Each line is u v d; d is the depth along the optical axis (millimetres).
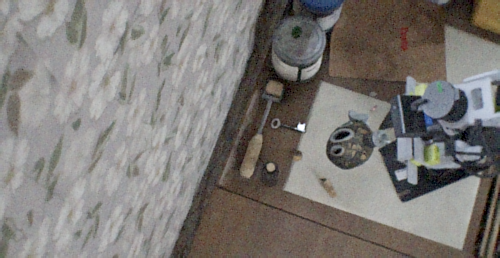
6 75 442
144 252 1083
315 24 1333
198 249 1323
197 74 1020
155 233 1119
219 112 1329
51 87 521
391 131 1392
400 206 1342
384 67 1435
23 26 442
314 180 1362
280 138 1392
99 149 690
